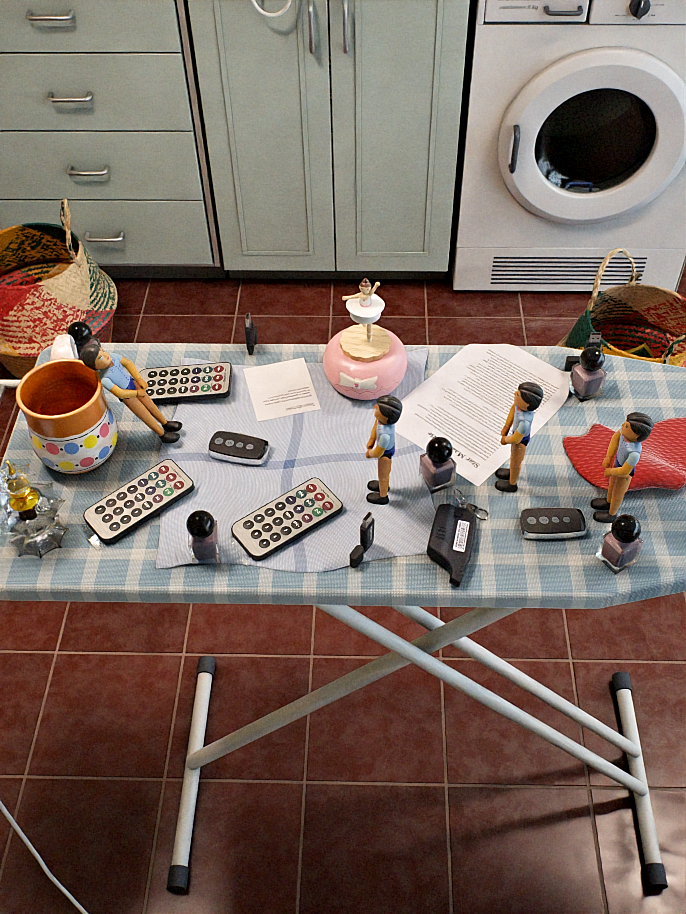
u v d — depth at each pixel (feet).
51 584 3.199
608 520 3.322
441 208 7.906
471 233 8.101
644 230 8.035
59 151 7.595
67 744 5.875
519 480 3.462
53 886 5.332
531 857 5.401
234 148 7.528
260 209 7.958
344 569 3.219
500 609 4.277
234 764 5.778
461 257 8.291
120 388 3.363
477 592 3.161
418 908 5.232
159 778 5.733
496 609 4.289
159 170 7.703
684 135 7.250
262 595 3.186
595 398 3.725
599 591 3.153
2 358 7.575
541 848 5.433
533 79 7.010
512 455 3.282
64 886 5.331
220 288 8.709
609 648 6.260
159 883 5.335
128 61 7.022
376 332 3.697
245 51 6.943
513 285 8.506
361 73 7.047
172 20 6.786
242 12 6.731
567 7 6.643
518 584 3.172
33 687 6.127
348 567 3.224
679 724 5.909
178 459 3.544
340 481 3.467
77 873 5.375
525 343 8.186
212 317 8.449
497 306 8.496
